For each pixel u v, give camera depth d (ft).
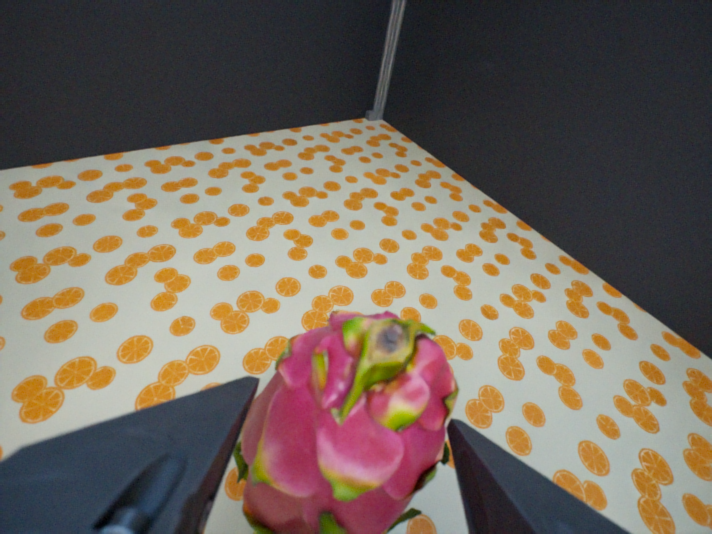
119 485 0.167
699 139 1.099
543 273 1.480
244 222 1.396
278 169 1.721
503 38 1.507
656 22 1.087
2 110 1.260
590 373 1.144
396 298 1.239
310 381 0.308
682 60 1.068
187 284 1.132
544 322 1.275
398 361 0.248
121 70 1.389
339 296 1.202
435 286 1.315
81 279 1.078
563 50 1.331
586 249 1.528
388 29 1.972
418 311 1.213
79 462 0.175
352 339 0.292
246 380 0.326
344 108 2.203
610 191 1.367
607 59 1.226
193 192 1.480
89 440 0.192
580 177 1.443
